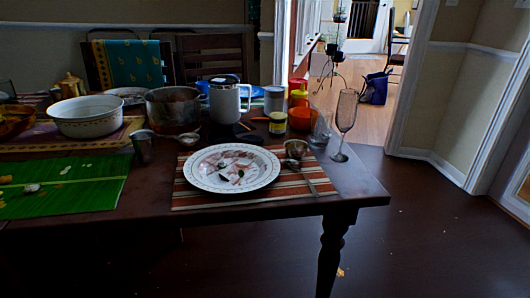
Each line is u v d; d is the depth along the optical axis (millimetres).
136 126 1112
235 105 1131
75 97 1152
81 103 1108
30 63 2664
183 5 2620
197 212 701
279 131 1053
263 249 1590
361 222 1788
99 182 794
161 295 1341
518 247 1642
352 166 894
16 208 698
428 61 2131
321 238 952
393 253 1582
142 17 2617
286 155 942
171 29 2660
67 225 660
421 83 2211
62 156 912
